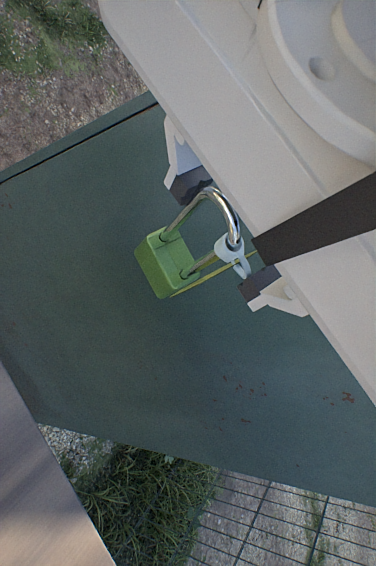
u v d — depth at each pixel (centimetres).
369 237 10.4
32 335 92.5
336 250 11.2
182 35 12.1
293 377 55.2
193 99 13.1
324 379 52.5
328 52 8.5
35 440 27.7
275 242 12.7
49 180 64.7
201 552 173.5
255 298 17.4
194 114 13.4
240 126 11.9
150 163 52.2
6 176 70.9
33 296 84.3
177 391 71.4
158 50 13.3
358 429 53.1
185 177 17.9
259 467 68.2
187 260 24.3
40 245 74.4
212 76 11.9
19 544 26.1
